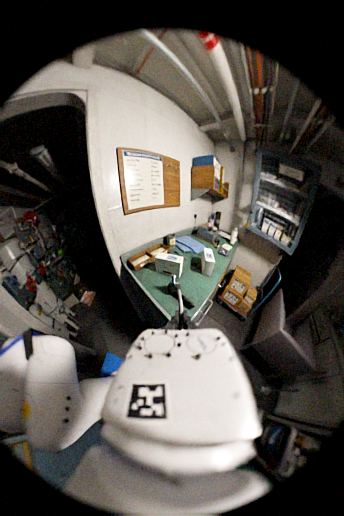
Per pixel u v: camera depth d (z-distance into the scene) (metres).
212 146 0.455
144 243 0.660
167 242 0.722
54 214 1.195
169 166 0.418
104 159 0.196
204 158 0.401
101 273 2.021
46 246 0.754
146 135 0.202
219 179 0.536
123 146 0.198
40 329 0.198
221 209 1.002
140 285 0.430
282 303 0.400
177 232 0.818
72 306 1.269
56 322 0.554
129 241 0.567
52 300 0.638
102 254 2.801
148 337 0.082
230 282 1.030
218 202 0.980
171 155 0.375
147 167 0.349
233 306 1.066
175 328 0.122
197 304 0.367
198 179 0.556
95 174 0.216
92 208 2.170
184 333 0.086
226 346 0.054
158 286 0.451
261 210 0.440
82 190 1.438
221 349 0.052
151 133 0.202
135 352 0.059
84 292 1.466
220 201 0.948
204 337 0.072
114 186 0.323
